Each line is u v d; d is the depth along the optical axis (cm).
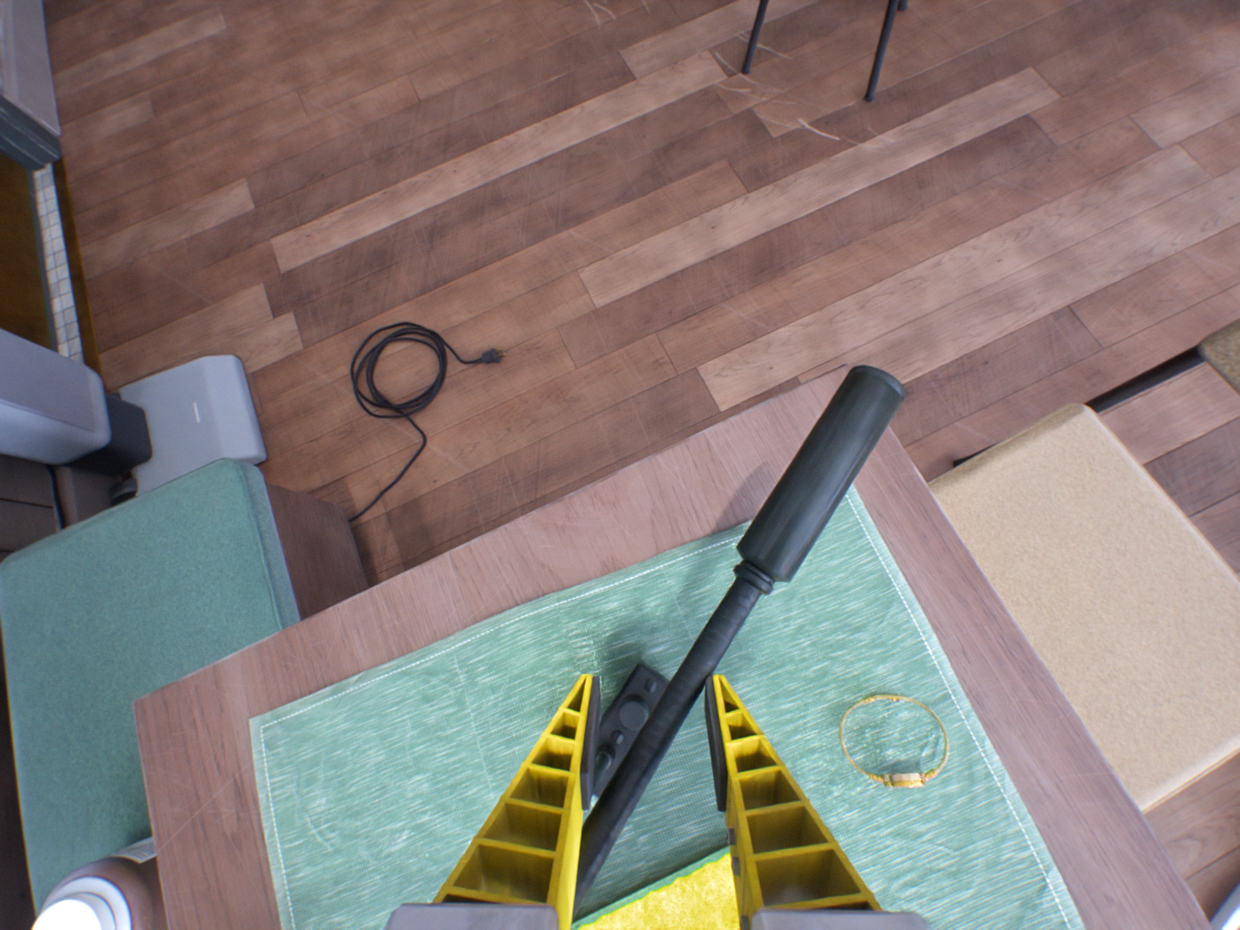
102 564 78.2
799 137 144.9
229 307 145.2
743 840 10.2
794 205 139.1
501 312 137.5
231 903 39.0
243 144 161.3
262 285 146.3
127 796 69.1
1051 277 127.5
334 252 147.3
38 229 156.6
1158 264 126.1
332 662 43.2
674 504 44.4
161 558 77.7
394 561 121.9
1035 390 120.3
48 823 69.0
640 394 128.1
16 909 72.1
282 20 175.2
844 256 133.7
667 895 36.4
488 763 40.0
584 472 123.9
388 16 171.5
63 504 117.8
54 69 178.0
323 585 97.6
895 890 35.8
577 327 134.4
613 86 155.6
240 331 142.7
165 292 148.4
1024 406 119.5
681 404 126.5
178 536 78.4
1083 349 122.0
